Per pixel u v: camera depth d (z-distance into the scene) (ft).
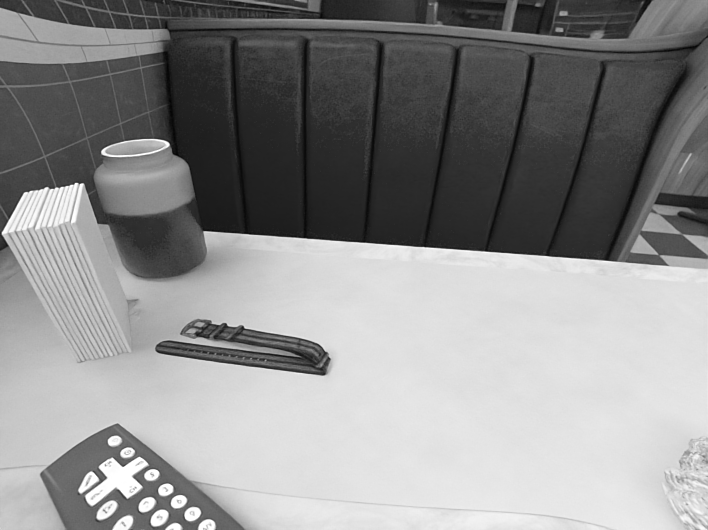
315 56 2.691
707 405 1.121
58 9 1.954
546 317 1.462
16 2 1.803
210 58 2.742
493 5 21.593
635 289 1.635
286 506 0.851
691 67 2.583
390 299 1.521
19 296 1.438
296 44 2.663
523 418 1.078
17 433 0.969
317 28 2.716
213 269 1.652
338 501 0.868
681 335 1.383
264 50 2.691
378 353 1.277
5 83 1.709
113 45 2.278
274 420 1.053
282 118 2.942
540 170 2.982
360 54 2.661
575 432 1.033
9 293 1.450
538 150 2.904
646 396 1.138
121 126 2.510
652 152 2.832
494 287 1.615
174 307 1.435
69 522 0.759
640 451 0.982
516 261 1.801
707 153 7.863
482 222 3.252
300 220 3.396
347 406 1.101
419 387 1.166
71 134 2.076
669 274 1.753
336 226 3.384
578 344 1.341
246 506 0.844
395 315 1.441
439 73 2.684
